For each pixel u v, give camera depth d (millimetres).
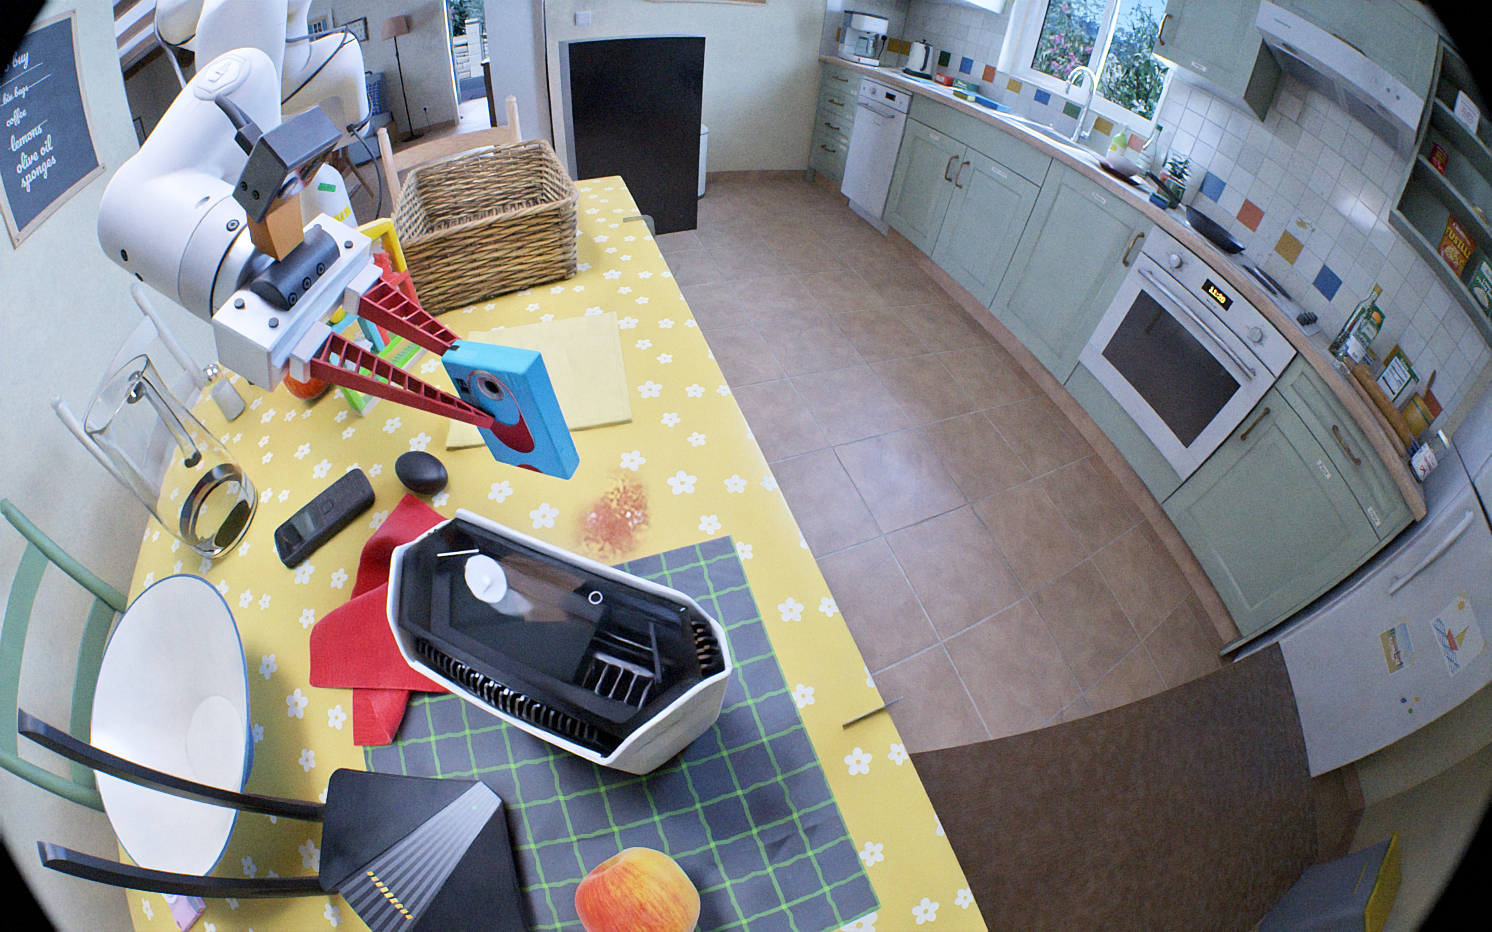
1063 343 1581
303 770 232
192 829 134
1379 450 482
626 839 254
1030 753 553
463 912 184
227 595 302
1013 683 1037
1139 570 1261
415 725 279
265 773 218
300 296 173
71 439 393
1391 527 456
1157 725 559
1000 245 1740
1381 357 603
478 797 244
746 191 2797
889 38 2311
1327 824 504
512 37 1765
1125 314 1250
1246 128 842
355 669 287
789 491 1368
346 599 330
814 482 1395
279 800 173
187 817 141
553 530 399
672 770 288
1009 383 1788
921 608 1165
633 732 166
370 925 151
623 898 183
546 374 235
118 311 555
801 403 1597
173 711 197
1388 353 569
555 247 595
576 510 414
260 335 153
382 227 395
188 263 126
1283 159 753
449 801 236
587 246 717
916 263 2353
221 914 113
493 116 2726
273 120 162
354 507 373
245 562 328
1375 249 516
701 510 425
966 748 563
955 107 1622
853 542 1277
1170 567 1271
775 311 1928
